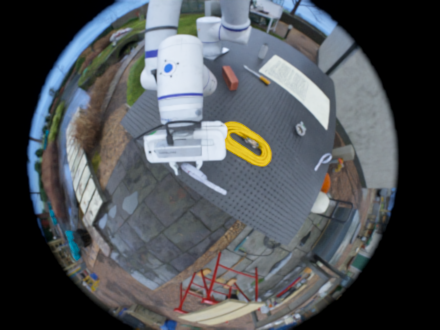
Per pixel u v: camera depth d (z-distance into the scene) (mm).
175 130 537
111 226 1181
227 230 1209
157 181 1275
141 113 551
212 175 513
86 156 1220
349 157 460
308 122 545
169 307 909
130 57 1554
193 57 152
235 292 1015
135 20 2405
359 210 1111
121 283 958
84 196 1096
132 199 1242
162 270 1110
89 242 1004
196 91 191
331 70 665
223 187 515
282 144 528
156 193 1256
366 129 605
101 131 1366
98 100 1369
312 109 557
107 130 1364
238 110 548
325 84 604
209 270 1096
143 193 1254
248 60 599
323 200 735
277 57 617
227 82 546
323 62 1059
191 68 162
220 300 1006
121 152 1319
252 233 1196
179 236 1196
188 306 949
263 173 513
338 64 467
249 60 600
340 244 577
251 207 495
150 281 1053
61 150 1827
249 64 593
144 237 1182
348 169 1266
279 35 1758
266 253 1151
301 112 552
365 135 681
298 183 505
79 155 1181
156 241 1179
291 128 539
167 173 1284
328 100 577
